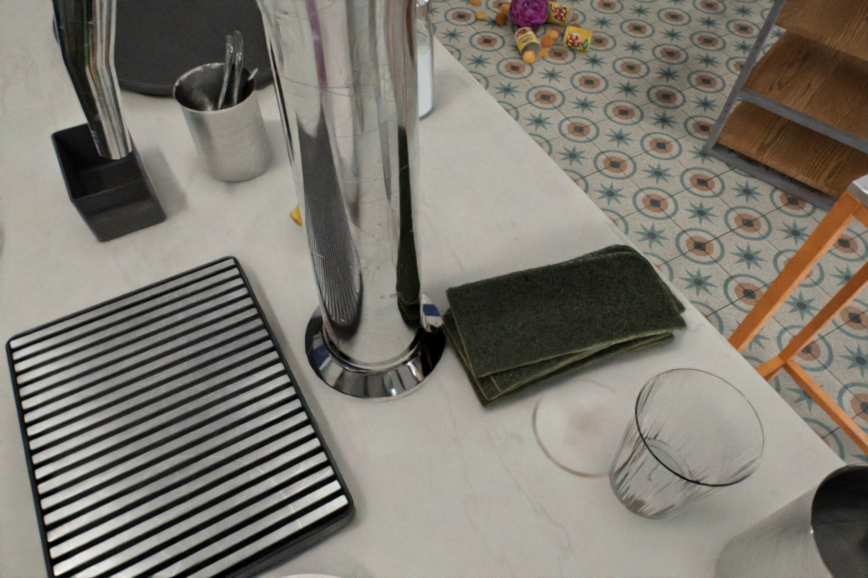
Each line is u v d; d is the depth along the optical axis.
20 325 0.519
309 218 0.359
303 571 0.413
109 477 0.425
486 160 0.654
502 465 0.460
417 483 0.450
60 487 0.437
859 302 1.712
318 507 0.434
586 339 0.472
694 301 1.697
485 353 0.466
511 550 0.425
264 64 0.735
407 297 0.426
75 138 0.590
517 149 0.666
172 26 0.776
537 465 0.461
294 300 0.542
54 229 0.581
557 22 2.452
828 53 1.969
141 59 0.734
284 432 0.466
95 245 0.571
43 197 0.604
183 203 0.605
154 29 0.771
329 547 0.423
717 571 0.416
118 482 0.423
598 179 1.968
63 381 0.485
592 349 0.478
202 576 0.390
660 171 1.998
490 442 0.470
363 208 0.337
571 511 0.442
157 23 0.779
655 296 0.502
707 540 0.433
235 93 0.590
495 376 0.464
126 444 0.457
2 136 0.654
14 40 0.755
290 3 0.242
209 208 0.602
